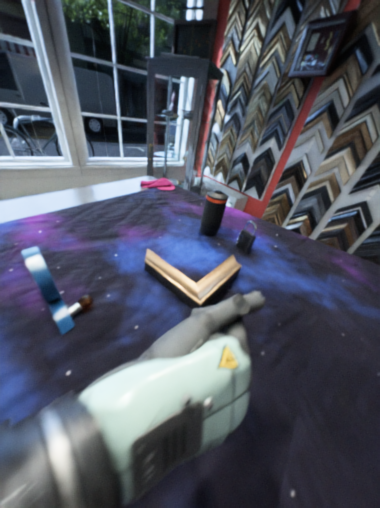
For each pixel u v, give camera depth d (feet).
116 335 0.939
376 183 3.758
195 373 0.331
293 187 5.093
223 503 0.565
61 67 4.719
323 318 1.183
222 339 0.403
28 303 1.023
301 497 0.592
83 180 6.568
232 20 5.297
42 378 0.761
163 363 0.338
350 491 0.614
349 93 3.758
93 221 1.807
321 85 4.056
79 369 0.801
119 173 7.038
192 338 0.378
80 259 1.355
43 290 0.879
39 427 0.240
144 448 0.261
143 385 0.296
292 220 5.353
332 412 0.785
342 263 1.730
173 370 0.326
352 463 0.668
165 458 0.284
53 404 0.281
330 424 0.751
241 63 5.433
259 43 4.875
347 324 1.167
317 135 4.360
